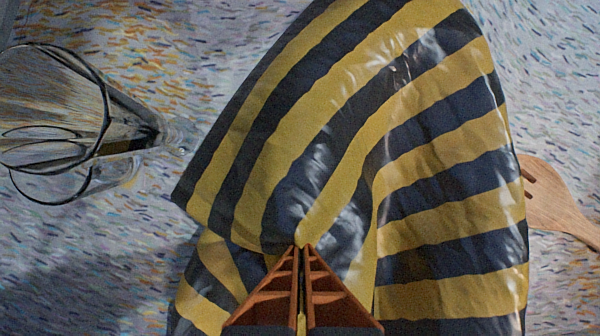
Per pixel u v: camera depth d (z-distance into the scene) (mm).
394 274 192
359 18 163
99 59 189
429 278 169
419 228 182
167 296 197
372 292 135
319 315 77
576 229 194
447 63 162
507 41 202
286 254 111
